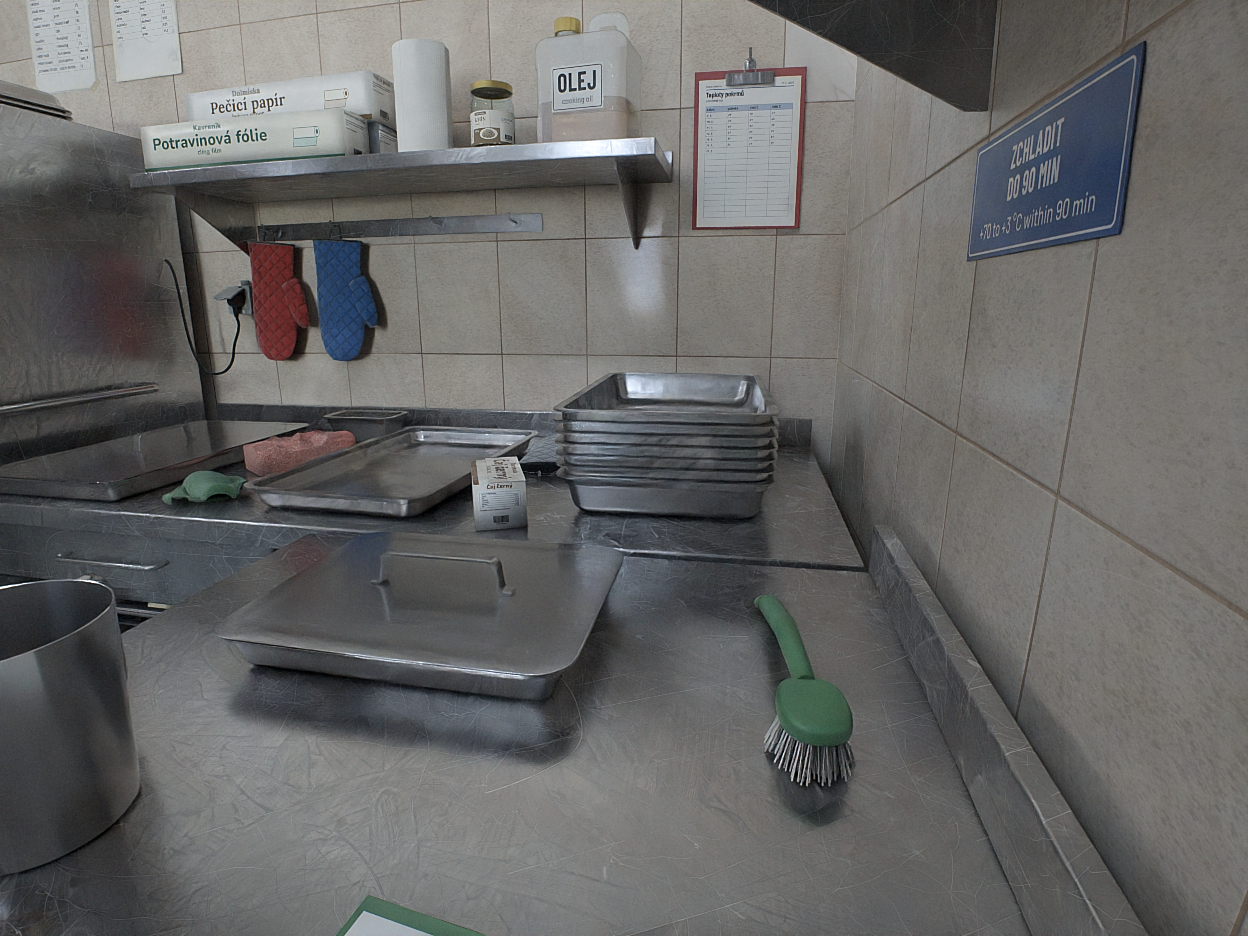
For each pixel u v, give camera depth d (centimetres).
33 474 104.2
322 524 92.1
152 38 151.9
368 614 56.6
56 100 135.4
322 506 96.2
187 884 33.8
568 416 91.8
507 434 140.6
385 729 47.3
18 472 105.6
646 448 89.5
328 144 125.5
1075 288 39.5
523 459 121.8
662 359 148.4
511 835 37.7
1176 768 28.0
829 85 128.2
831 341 140.5
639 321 147.2
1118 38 34.7
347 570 66.1
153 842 36.4
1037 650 42.5
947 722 45.3
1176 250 29.8
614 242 143.9
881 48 55.2
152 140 131.2
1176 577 29.0
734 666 55.7
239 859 35.5
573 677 54.2
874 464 98.0
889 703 50.2
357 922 31.6
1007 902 32.7
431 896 33.5
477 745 45.6
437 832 37.8
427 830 38.0
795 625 54.5
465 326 155.3
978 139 57.3
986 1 52.7
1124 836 31.5
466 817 39.0
